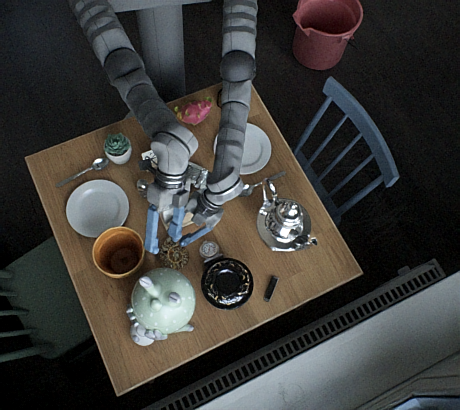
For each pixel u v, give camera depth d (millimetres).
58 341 1647
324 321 1562
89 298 1422
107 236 1387
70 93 2518
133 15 2716
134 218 1515
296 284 1468
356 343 1317
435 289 1381
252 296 1448
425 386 1128
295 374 1281
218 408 1242
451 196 2421
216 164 1266
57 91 2518
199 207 1302
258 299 1446
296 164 1611
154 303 1201
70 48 2616
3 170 2347
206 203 1288
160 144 987
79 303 1695
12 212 2275
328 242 1520
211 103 1599
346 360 1300
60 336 1653
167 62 1722
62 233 1487
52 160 1571
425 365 1306
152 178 1566
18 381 2018
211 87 1700
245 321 1421
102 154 1587
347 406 1259
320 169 2436
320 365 1292
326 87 1642
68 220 1483
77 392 2015
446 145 2523
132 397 2019
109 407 2001
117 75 1193
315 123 1765
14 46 2602
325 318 1585
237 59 1310
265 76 2617
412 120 2567
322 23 2686
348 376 1286
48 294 1701
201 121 1650
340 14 2577
